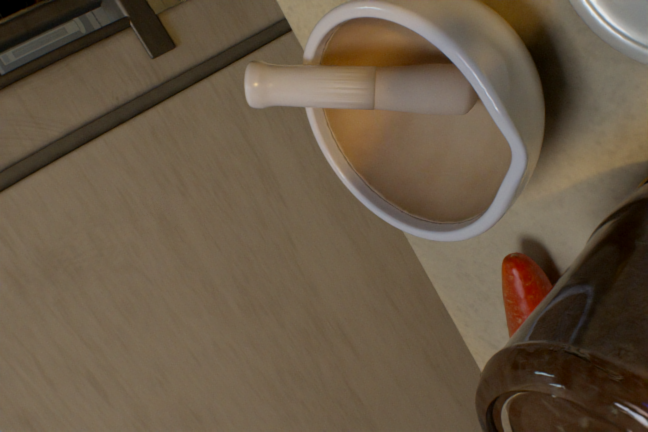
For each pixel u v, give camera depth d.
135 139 0.489
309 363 0.567
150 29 0.498
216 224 0.523
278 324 0.551
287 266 0.561
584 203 0.234
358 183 0.255
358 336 0.602
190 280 0.507
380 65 0.242
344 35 0.223
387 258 0.630
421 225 0.239
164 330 0.492
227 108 0.537
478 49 0.174
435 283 0.343
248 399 0.530
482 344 0.345
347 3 0.194
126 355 0.474
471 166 0.237
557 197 0.242
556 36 0.202
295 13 0.294
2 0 2.957
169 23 0.512
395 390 0.624
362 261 0.611
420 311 0.651
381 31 0.225
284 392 0.551
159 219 0.495
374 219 0.624
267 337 0.544
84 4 0.491
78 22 2.695
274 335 0.548
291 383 0.555
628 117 0.200
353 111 0.254
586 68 0.200
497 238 0.282
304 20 0.292
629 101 0.196
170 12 0.514
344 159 0.256
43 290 0.443
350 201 0.607
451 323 0.676
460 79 0.210
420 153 0.254
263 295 0.544
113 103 0.482
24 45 2.560
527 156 0.179
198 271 0.511
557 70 0.209
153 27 0.499
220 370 0.517
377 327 0.616
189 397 0.500
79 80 0.467
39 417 0.435
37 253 0.442
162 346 0.490
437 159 0.250
